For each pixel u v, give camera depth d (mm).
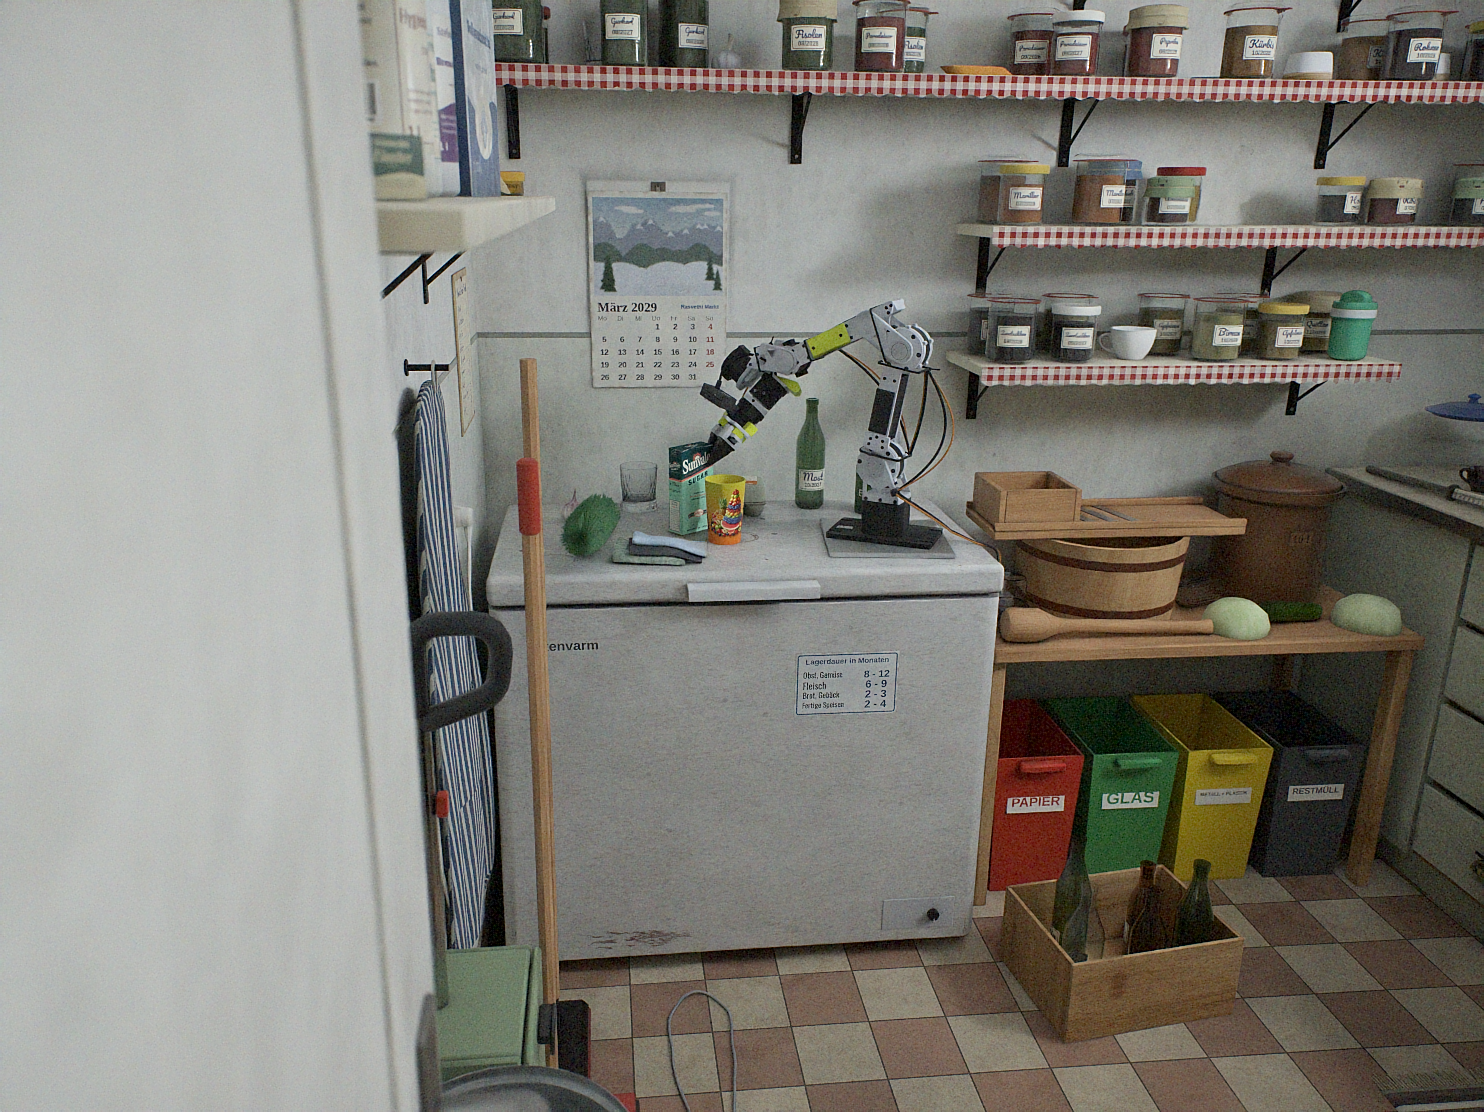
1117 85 2270
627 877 2265
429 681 1525
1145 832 2618
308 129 375
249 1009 281
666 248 2512
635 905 2286
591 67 2152
